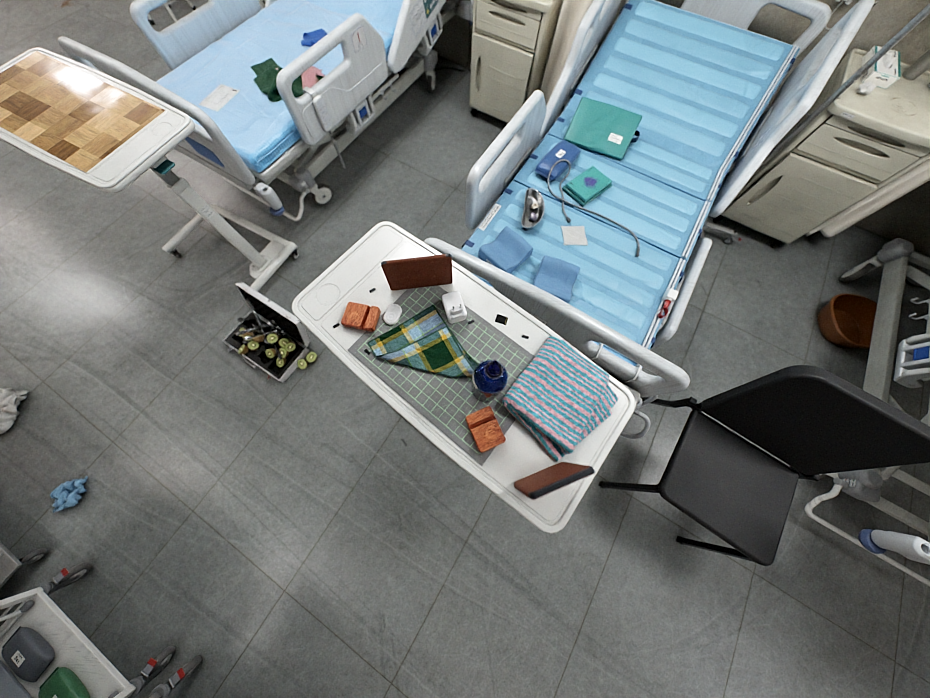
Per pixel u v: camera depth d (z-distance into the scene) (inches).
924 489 51.75
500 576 55.75
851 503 60.20
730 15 61.86
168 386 67.12
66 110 45.53
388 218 83.04
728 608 54.37
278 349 66.83
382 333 32.69
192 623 53.14
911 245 67.41
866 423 35.14
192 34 67.25
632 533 58.20
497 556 56.79
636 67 61.22
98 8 115.50
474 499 59.99
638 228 52.69
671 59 60.20
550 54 73.58
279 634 52.71
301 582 55.24
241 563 56.15
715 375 68.80
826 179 63.19
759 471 45.58
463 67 105.10
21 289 74.96
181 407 65.60
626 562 56.61
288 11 73.40
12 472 61.06
